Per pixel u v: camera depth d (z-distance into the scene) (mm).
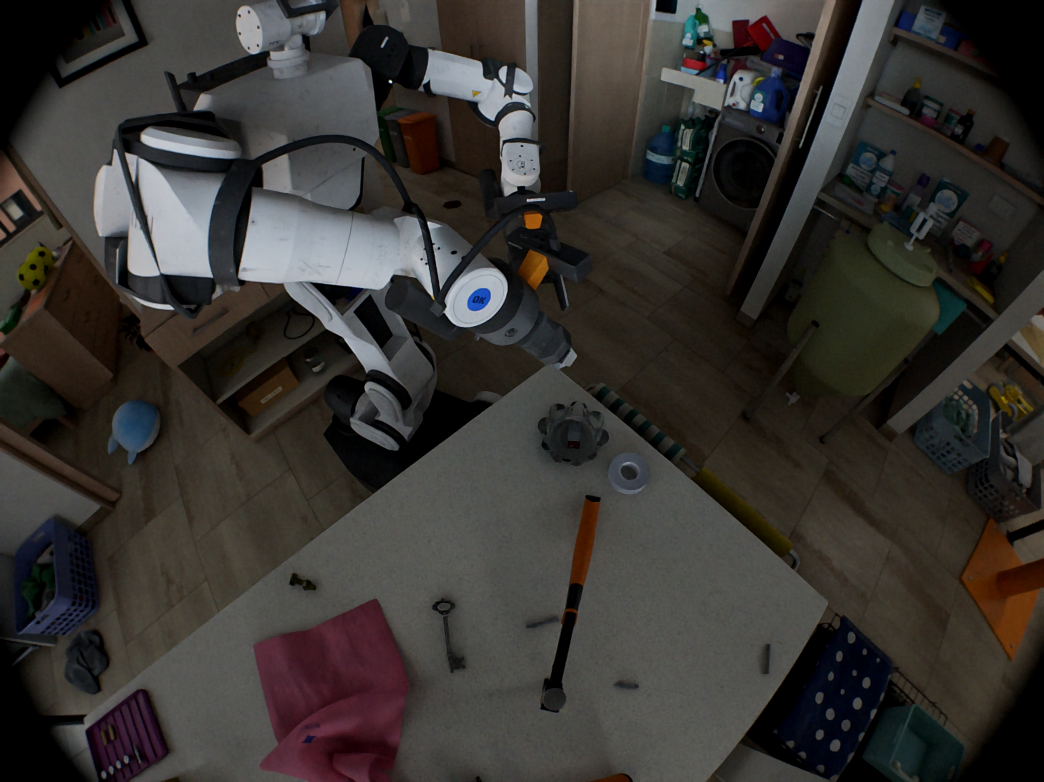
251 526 1349
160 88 692
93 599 1068
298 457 1535
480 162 2785
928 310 802
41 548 1018
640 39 1951
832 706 818
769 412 1613
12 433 817
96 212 175
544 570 582
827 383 1158
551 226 422
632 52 1964
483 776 400
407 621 535
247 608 527
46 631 835
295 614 529
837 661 897
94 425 1638
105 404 1732
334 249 265
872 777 660
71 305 1505
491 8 1677
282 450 1554
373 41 478
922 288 816
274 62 353
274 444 1571
